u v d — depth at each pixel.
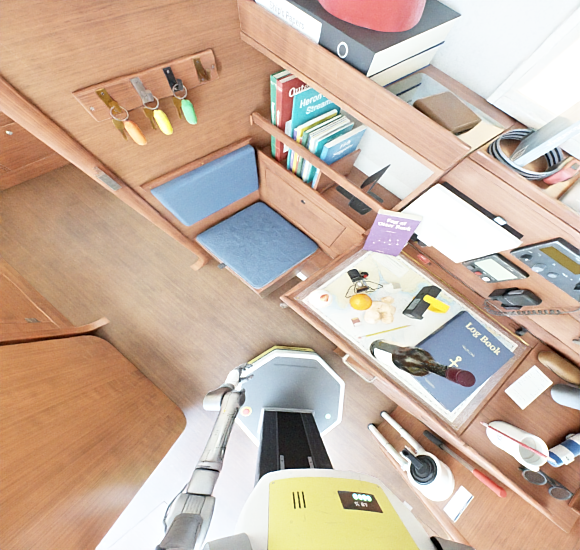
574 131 0.340
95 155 0.509
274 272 1.039
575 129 0.337
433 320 0.702
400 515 0.378
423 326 0.693
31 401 0.736
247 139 0.740
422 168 0.726
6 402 0.685
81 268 1.393
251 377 1.029
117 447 0.807
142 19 0.375
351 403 1.346
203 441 1.210
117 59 0.397
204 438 1.214
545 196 0.410
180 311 1.386
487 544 0.652
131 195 0.650
